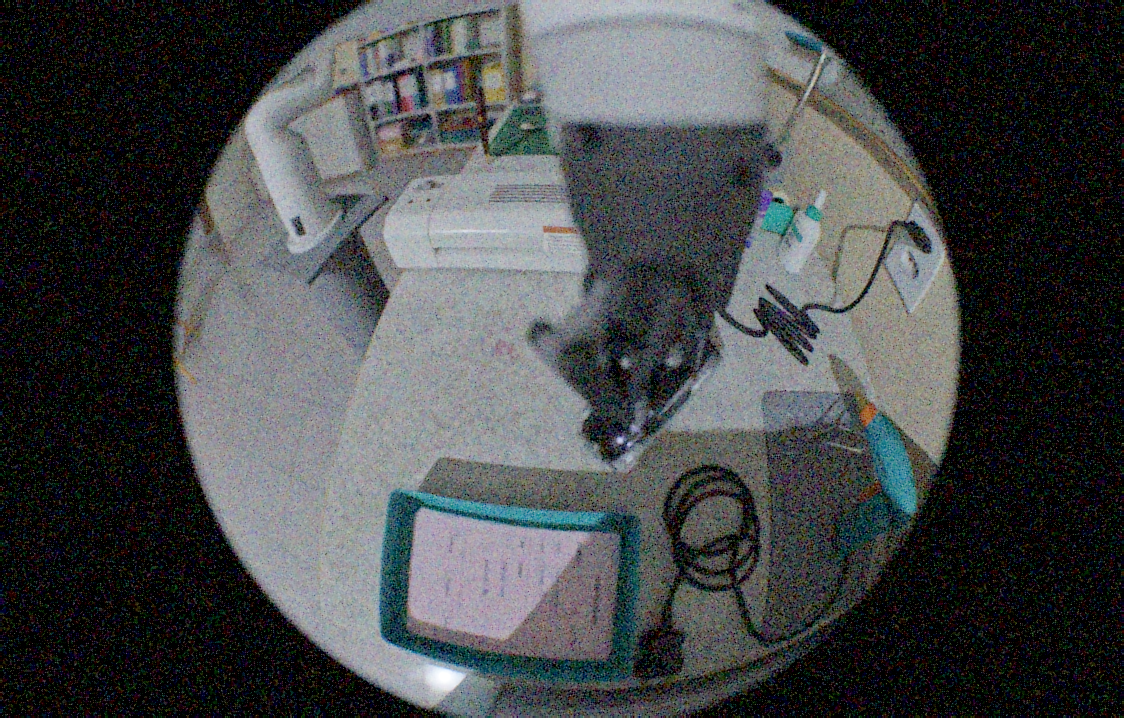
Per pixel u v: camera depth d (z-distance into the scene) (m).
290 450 0.903
